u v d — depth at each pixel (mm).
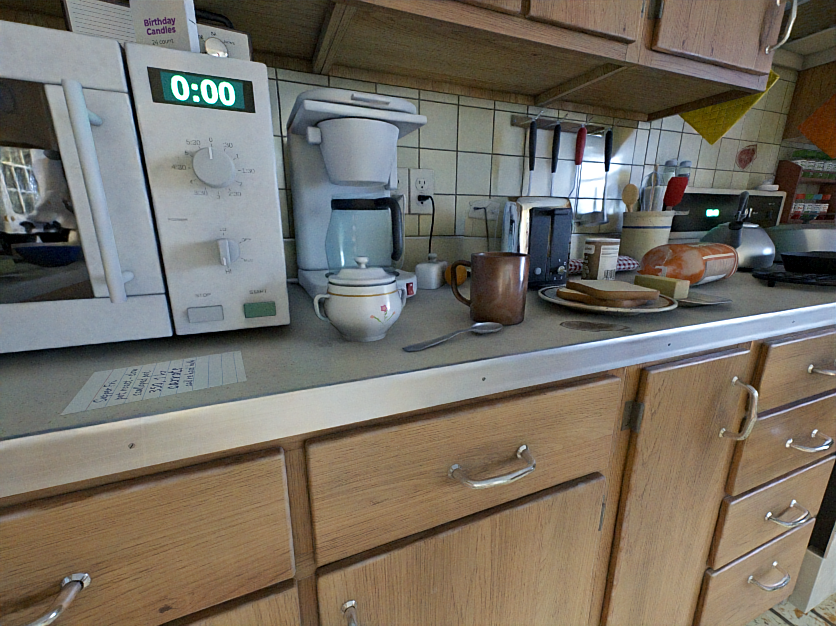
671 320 524
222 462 319
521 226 719
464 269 785
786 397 687
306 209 707
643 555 621
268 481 331
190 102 356
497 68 829
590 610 628
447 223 1000
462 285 817
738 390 615
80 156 304
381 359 375
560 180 1110
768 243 1093
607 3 681
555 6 643
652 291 546
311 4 588
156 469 308
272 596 363
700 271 742
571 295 591
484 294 491
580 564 555
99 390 307
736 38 826
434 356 383
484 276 485
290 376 334
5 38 303
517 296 487
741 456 680
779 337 658
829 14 1100
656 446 560
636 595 644
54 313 355
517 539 485
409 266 976
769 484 756
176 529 310
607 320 524
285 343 425
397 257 601
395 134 606
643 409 529
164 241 375
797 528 867
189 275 391
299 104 558
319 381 323
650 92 989
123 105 339
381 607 420
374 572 404
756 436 678
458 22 602
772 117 1421
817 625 985
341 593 393
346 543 380
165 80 346
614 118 1135
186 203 375
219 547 328
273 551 350
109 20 480
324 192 713
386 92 861
